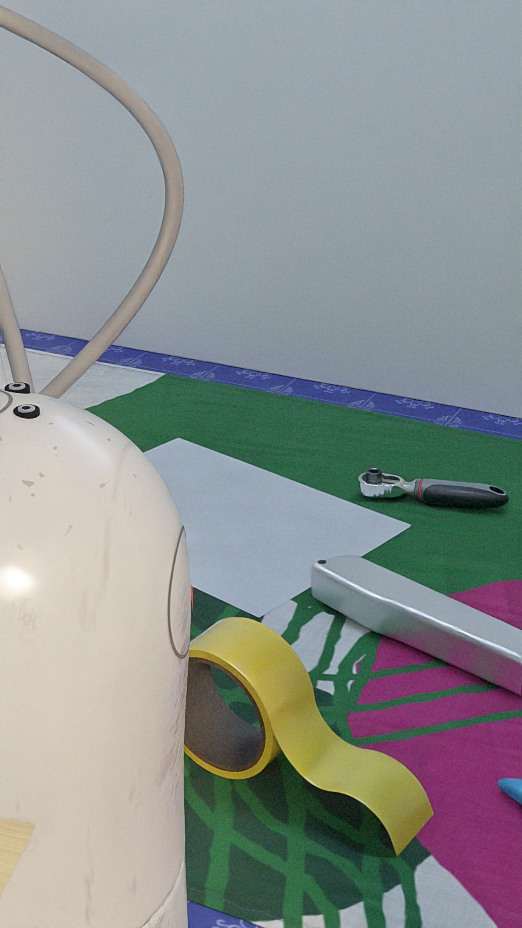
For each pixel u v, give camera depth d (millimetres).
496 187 941
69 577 232
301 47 967
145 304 1117
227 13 982
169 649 252
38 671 232
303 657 703
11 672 230
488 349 992
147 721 251
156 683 250
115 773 248
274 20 968
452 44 916
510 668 662
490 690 675
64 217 1121
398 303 1011
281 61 978
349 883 548
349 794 566
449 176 954
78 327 1159
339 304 1034
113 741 244
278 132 1001
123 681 241
